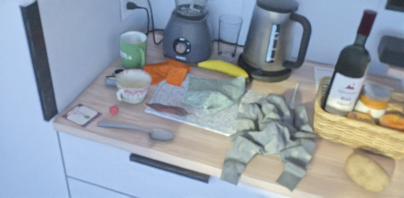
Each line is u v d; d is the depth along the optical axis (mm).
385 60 1029
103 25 1054
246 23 1266
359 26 854
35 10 766
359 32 857
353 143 904
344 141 913
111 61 1155
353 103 948
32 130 975
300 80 1156
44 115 894
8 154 1068
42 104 875
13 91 915
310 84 1141
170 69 1109
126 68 1121
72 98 983
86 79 1031
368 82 1175
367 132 870
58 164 1022
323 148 908
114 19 1111
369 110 934
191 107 995
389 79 1202
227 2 1246
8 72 883
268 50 1081
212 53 1253
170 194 947
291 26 1060
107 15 1064
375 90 934
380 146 884
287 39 1075
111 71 1116
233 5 1245
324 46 1227
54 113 919
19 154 1052
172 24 1146
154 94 1031
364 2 1118
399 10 958
